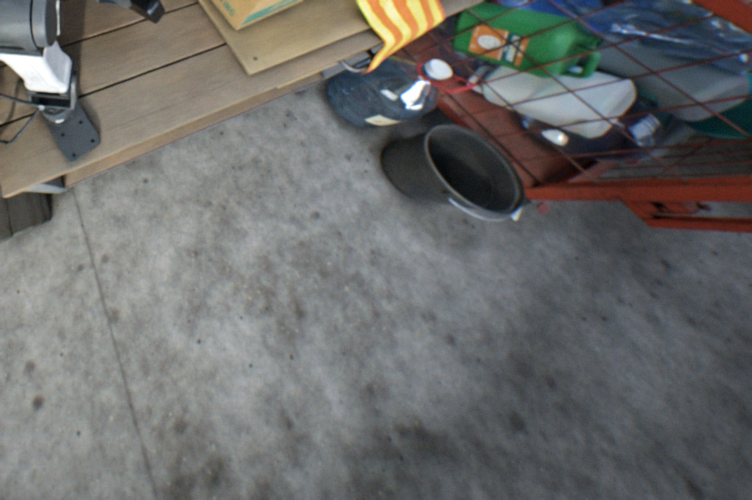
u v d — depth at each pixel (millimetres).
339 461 795
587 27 788
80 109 560
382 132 1254
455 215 1094
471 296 974
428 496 766
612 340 919
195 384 870
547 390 863
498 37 952
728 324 938
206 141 1234
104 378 876
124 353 904
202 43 649
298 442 813
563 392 861
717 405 848
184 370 885
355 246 1045
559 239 1056
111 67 618
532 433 821
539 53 882
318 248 1042
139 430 824
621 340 919
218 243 1050
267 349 909
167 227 1075
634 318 946
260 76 607
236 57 628
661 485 775
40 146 535
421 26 667
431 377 877
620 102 838
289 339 920
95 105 575
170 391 863
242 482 777
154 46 645
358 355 902
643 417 836
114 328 933
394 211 1101
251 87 594
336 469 788
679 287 986
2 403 850
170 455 801
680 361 895
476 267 1014
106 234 1064
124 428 826
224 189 1140
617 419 834
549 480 779
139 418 835
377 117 1129
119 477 782
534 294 977
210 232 1067
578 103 861
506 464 793
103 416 837
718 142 667
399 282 993
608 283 991
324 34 647
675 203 743
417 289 983
